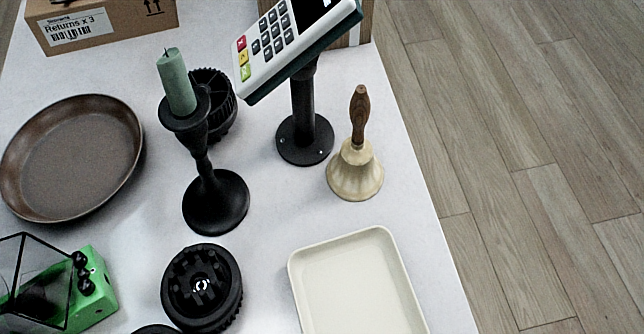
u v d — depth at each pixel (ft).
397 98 6.429
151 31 2.710
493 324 4.737
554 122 6.120
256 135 2.295
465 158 5.857
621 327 4.673
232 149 2.254
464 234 5.294
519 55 6.809
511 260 5.104
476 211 5.448
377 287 1.848
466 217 5.410
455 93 6.447
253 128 2.319
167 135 2.312
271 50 1.724
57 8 2.468
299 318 1.739
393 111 2.351
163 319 1.816
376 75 2.488
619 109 6.206
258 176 2.165
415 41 7.031
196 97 1.642
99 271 1.800
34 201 2.103
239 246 1.977
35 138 2.286
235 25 2.741
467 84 6.531
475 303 4.862
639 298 4.826
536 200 5.499
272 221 2.037
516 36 7.029
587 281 4.945
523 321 4.742
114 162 2.210
